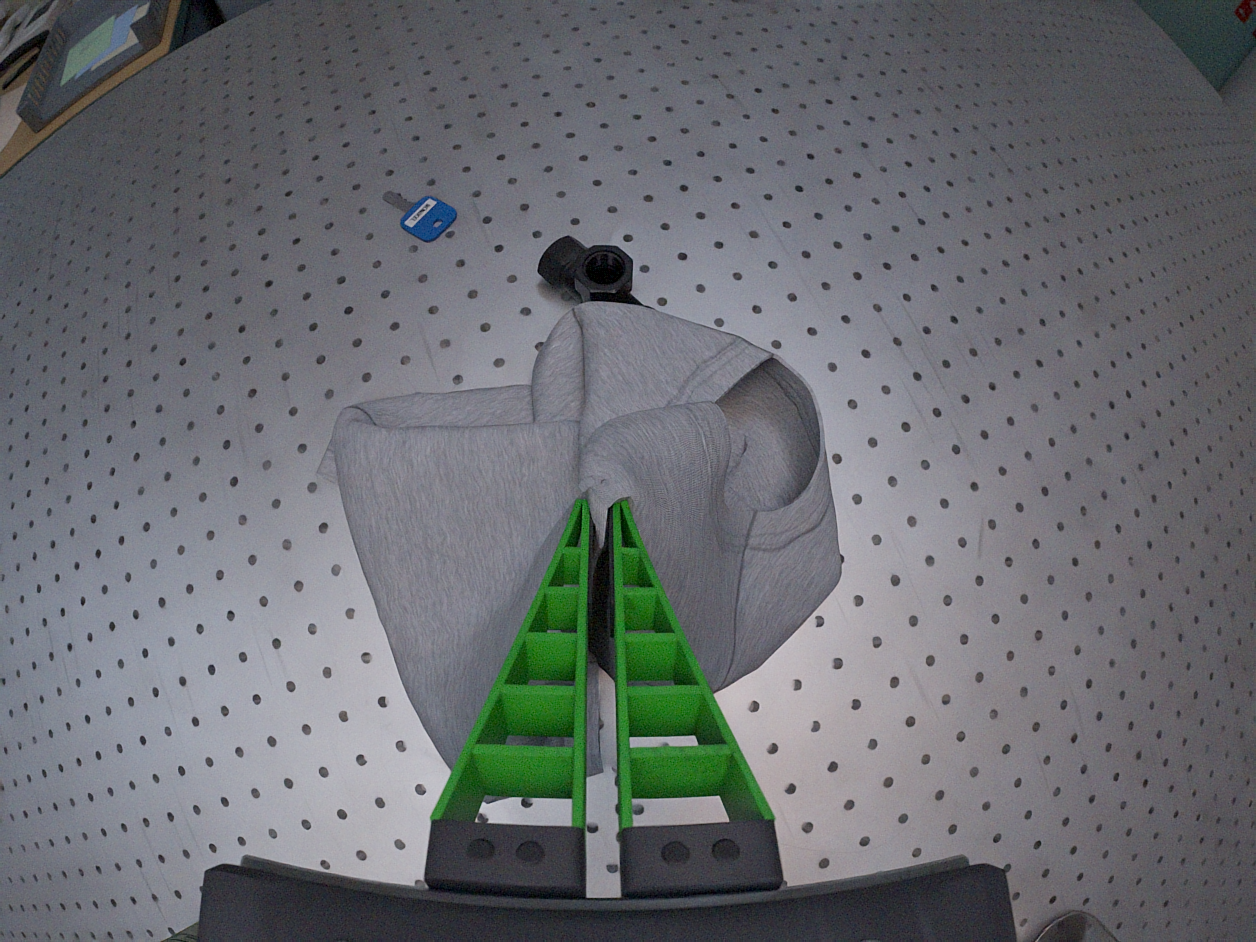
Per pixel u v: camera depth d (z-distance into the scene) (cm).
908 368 37.6
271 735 30.4
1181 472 36.9
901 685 32.6
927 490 35.6
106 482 33.5
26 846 25.6
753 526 30.4
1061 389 37.9
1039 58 48.9
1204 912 27.4
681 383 30.6
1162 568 34.9
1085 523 35.5
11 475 33.3
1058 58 49.5
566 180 40.1
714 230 39.5
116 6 61.4
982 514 35.3
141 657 30.8
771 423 35.3
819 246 39.6
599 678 32.3
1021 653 33.2
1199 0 79.0
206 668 31.0
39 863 25.4
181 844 27.9
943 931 7.9
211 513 33.4
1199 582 34.7
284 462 34.5
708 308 37.9
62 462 33.6
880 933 8.0
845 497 35.3
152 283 37.5
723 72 43.8
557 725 13.7
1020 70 47.7
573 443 31.4
